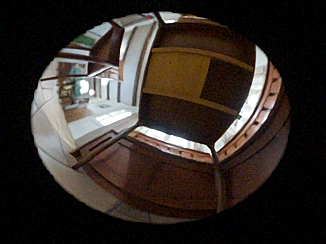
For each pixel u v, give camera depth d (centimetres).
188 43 25.0
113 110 208.4
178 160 39.8
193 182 24.2
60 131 24.9
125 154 38.9
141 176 25.4
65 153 14.1
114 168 26.7
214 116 46.3
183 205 9.9
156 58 34.4
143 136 113.2
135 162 34.9
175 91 42.6
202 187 20.0
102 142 41.8
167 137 153.8
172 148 96.6
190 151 93.9
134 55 180.1
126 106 271.7
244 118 56.9
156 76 41.6
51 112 18.2
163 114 61.7
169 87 42.7
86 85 312.5
